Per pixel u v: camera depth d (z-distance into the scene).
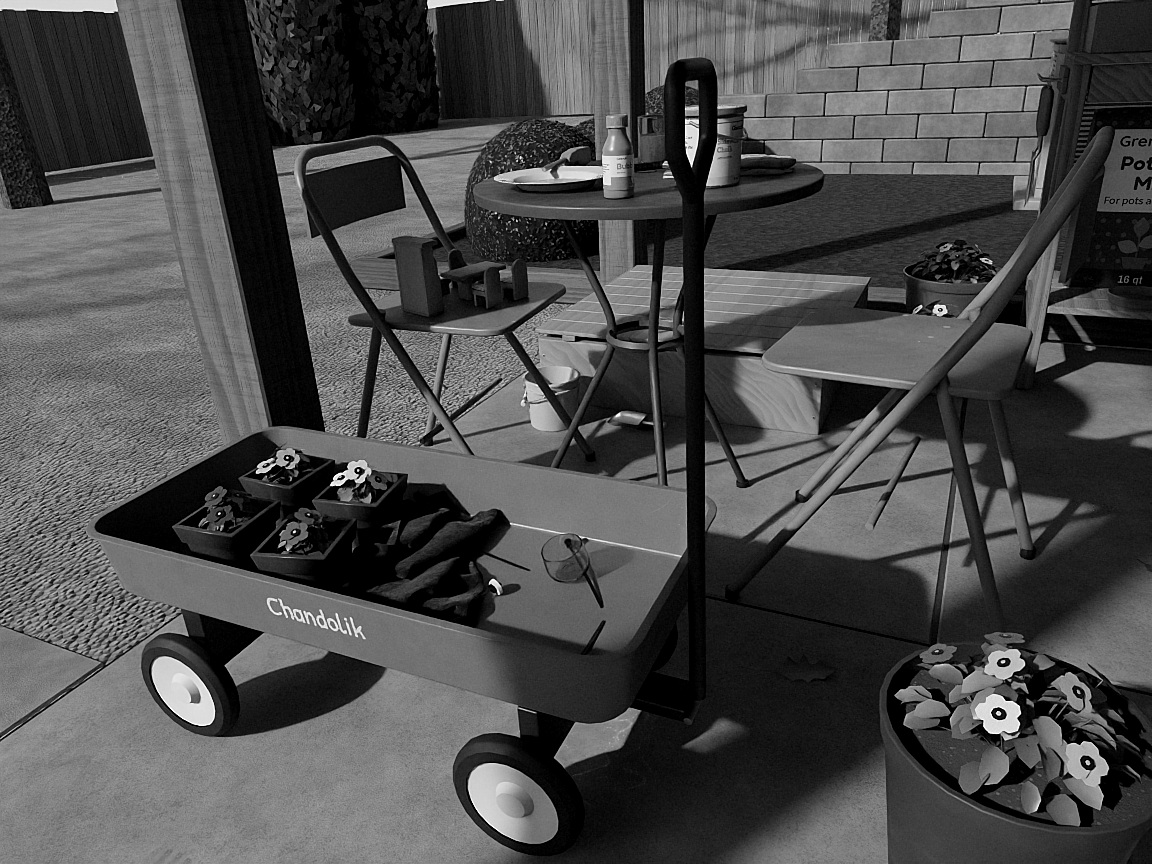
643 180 1.485
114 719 1.349
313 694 1.377
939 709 0.841
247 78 1.401
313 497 1.397
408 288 1.736
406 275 1.726
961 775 0.784
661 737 1.250
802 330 1.515
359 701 1.356
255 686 1.403
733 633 1.461
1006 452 1.561
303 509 1.182
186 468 1.382
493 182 1.567
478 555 1.286
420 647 1.009
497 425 2.345
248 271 1.457
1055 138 2.432
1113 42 2.052
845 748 1.211
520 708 1.053
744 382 2.202
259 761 1.250
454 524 1.302
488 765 1.034
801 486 1.930
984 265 2.486
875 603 1.517
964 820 0.767
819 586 1.573
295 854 1.098
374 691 1.376
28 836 1.147
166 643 1.236
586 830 1.107
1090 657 1.357
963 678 0.889
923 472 1.960
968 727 0.795
